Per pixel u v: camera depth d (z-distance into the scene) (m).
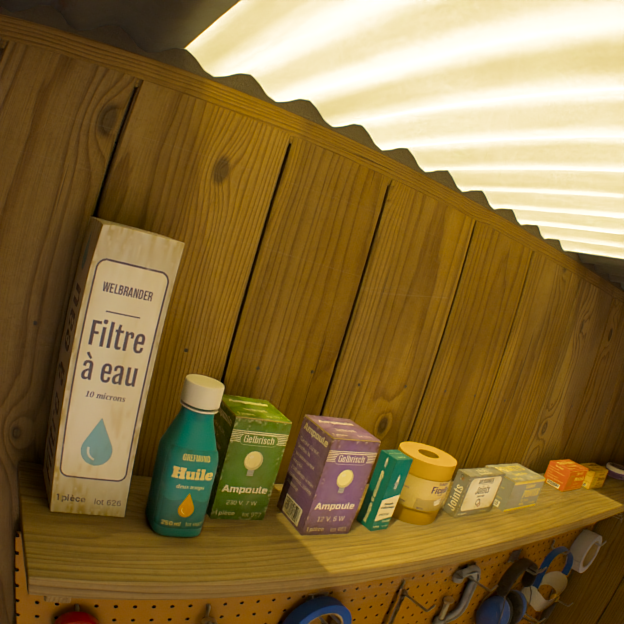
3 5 0.356
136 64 0.444
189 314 0.531
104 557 0.367
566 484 0.885
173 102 0.470
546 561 1.019
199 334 0.541
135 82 0.447
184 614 0.579
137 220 0.481
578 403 1.006
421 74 0.406
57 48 0.400
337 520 0.534
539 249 0.816
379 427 0.703
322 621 0.649
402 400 0.714
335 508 0.529
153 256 0.406
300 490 0.535
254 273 0.561
